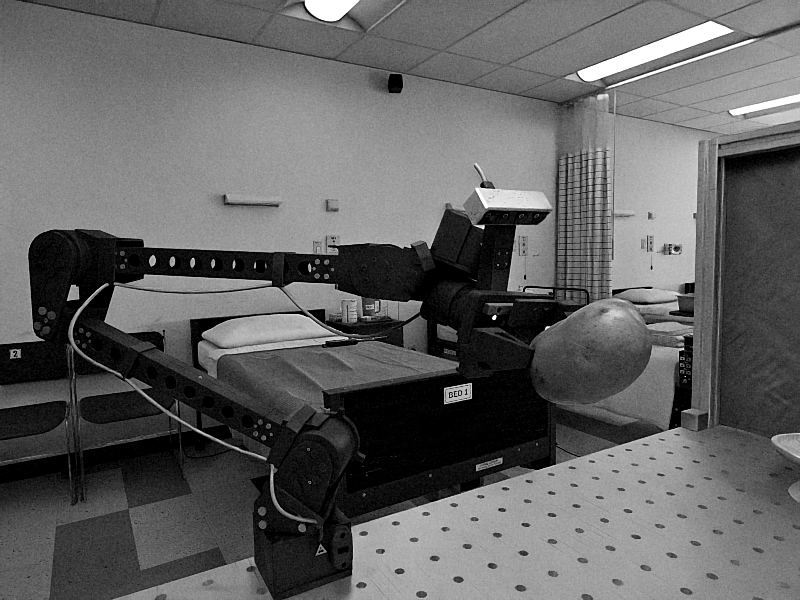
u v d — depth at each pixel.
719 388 1.108
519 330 0.490
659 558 0.643
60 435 3.076
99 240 0.627
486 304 0.474
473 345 0.450
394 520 0.749
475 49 3.683
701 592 0.578
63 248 0.612
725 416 1.118
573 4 3.040
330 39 3.458
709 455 0.962
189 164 3.354
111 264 0.625
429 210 4.351
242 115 3.509
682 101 5.108
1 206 2.865
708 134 6.462
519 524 0.731
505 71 4.147
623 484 0.848
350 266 0.574
